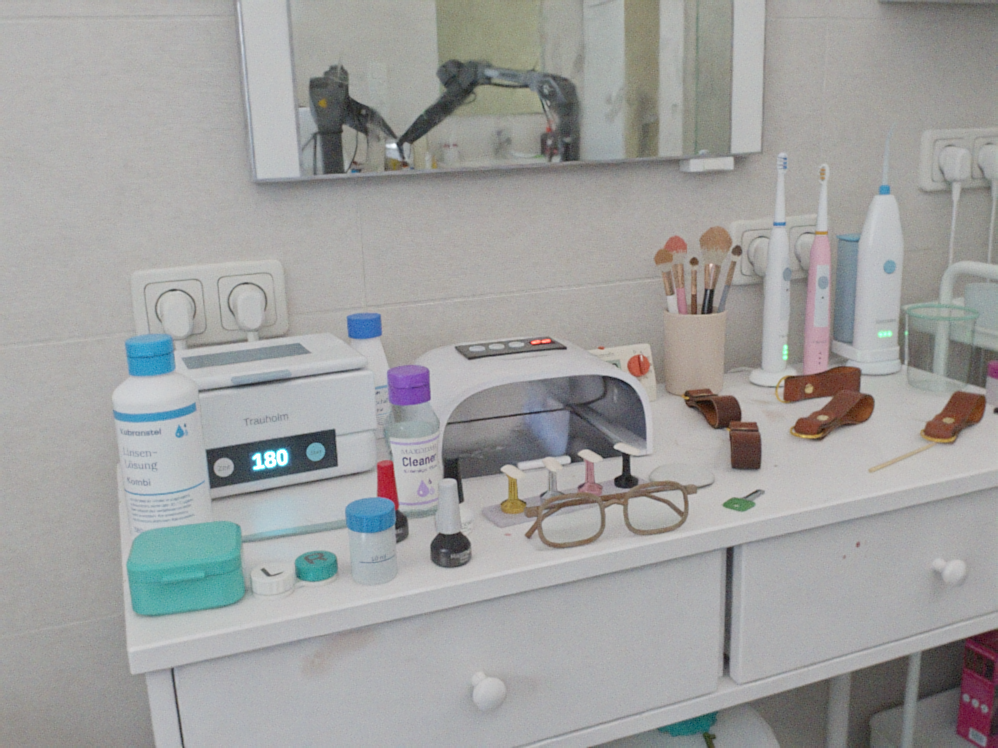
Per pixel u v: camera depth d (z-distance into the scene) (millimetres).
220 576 658
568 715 772
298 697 682
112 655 1052
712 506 809
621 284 1179
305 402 861
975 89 1312
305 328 1050
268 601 674
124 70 929
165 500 734
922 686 1542
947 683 1563
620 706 789
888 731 1474
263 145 963
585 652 764
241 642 644
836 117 1239
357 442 890
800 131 1224
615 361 1090
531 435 994
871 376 1175
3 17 883
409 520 803
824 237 1142
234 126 977
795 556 822
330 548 755
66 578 1016
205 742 664
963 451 914
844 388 1096
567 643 756
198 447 746
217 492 847
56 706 1042
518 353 943
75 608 1026
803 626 844
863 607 866
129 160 949
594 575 736
